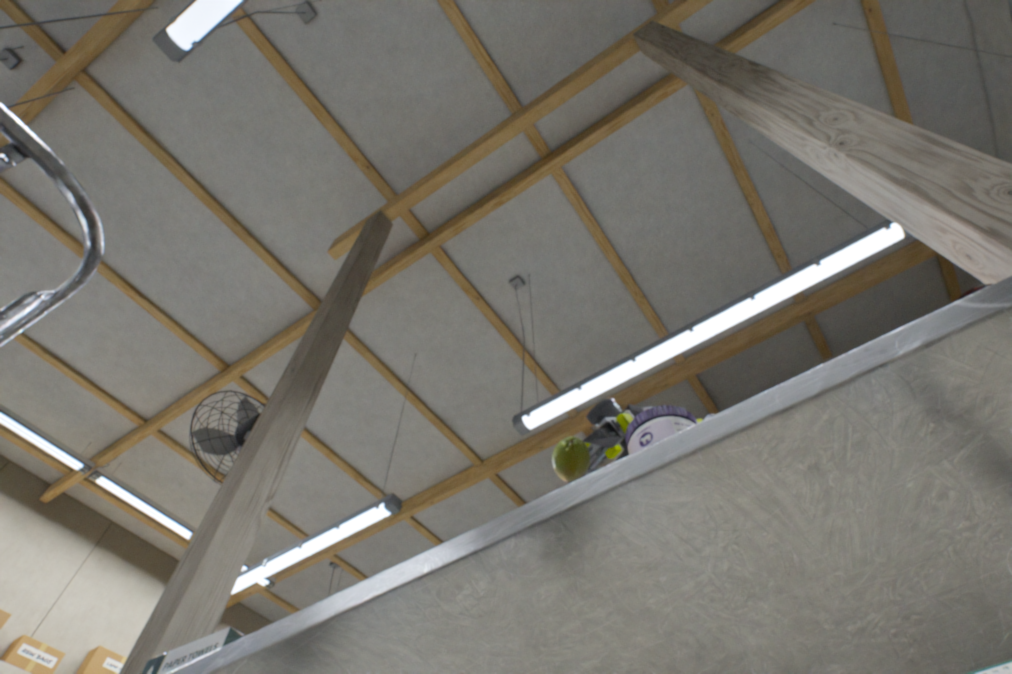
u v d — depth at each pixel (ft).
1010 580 2.490
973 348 1.796
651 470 2.055
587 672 2.797
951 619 2.645
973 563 2.414
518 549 2.264
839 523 2.241
